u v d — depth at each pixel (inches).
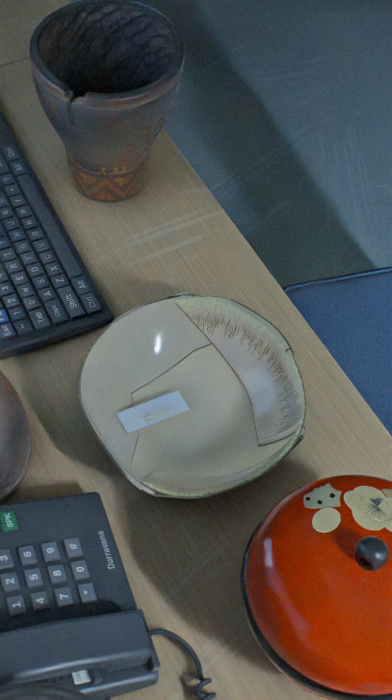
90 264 52.18
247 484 46.04
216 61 103.78
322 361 49.68
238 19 107.28
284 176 95.95
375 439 47.53
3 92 58.37
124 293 51.31
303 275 89.92
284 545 38.79
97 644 38.96
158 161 56.09
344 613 37.30
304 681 38.05
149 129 49.66
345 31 107.00
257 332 47.79
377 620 37.21
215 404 47.94
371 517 39.26
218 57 104.10
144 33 51.64
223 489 42.92
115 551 43.04
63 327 49.29
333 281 67.00
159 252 52.77
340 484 40.34
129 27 51.75
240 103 100.77
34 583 41.09
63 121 49.05
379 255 91.46
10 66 59.50
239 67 103.46
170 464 46.02
